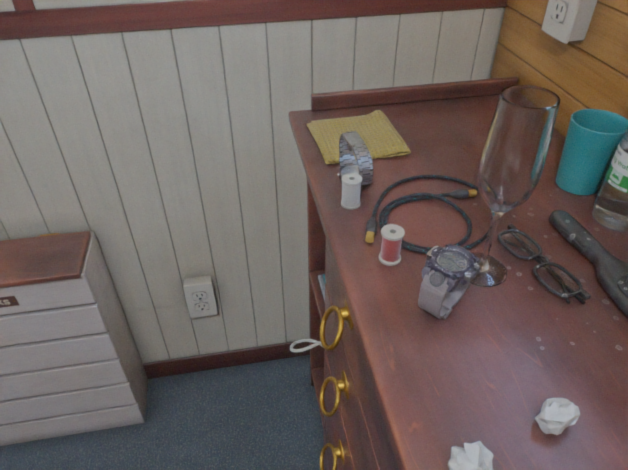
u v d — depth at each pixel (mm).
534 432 443
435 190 730
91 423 1348
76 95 949
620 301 541
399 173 766
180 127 1025
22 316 1071
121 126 1002
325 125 871
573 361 500
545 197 714
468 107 936
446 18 979
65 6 853
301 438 1351
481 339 522
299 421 1389
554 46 853
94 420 1342
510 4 965
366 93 926
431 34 994
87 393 1267
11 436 1323
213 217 1179
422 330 532
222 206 1164
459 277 501
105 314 1144
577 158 685
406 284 584
